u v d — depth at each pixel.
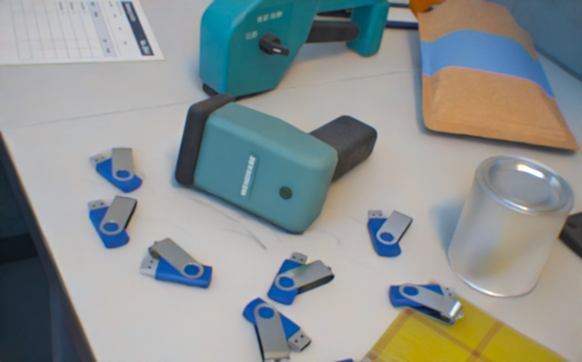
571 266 0.629
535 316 0.575
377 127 0.756
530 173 0.582
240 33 0.693
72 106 0.702
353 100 0.791
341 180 0.675
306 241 0.602
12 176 0.630
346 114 0.766
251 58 0.721
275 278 0.551
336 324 0.537
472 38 0.844
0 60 0.744
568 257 0.638
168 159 0.660
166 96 0.741
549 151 0.770
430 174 0.704
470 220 0.573
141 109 0.717
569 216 0.665
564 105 0.855
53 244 0.556
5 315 1.650
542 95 0.798
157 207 0.607
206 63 0.724
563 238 0.649
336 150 0.632
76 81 0.737
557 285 0.607
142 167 0.646
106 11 0.862
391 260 0.600
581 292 0.605
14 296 1.696
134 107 0.717
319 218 0.628
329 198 0.652
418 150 0.734
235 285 0.552
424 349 0.529
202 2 0.923
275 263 0.577
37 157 0.634
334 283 0.569
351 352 0.518
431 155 0.730
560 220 0.549
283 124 0.606
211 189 0.610
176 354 0.494
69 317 0.523
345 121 0.686
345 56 0.868
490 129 0.761
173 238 0.581
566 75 0.918
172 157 0.663
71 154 0.645
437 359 0.524
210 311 0.528
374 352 0.520
